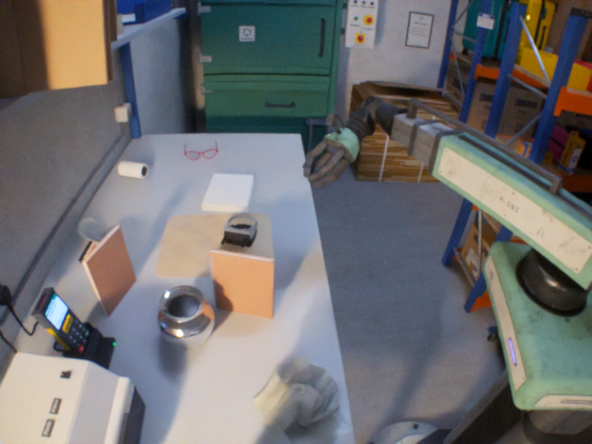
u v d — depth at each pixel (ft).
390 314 6.492
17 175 2.627
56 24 1.211
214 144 5.362
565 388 1.394
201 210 4.013
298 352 2.631
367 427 4.743
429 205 9.462
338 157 2.821
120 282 2.872
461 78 9.567
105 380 1.838
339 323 6.306
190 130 10.237
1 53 1.230
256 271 2.598
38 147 2.939
